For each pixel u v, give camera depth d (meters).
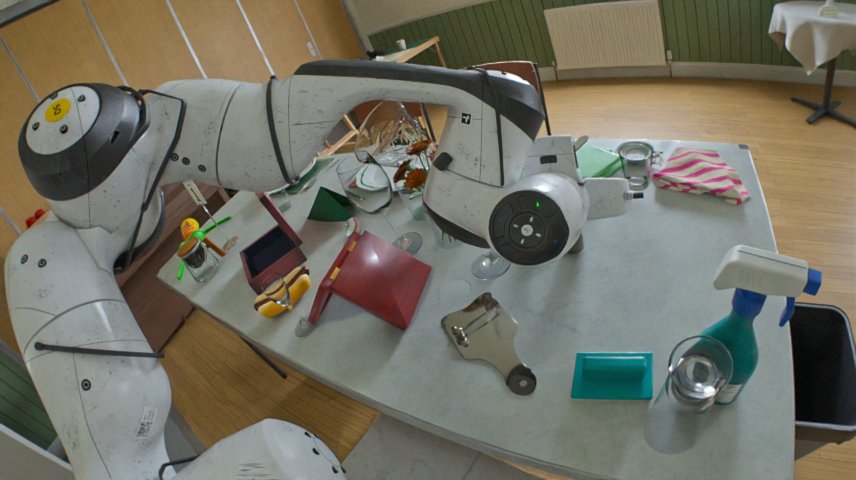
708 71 2.463
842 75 1.703
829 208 1.146
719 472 0.277
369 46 3.990
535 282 0.598
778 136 1.647
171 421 1.578
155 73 2.152
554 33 2.935
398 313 0.606
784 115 1.769
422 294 0.666
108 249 0.251
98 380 0.172
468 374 0.510
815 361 0.594
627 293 0.514
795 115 1.724
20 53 1.260
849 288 0.866
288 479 0.188
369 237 0.676
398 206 0.928
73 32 1.526
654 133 2.114
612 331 0.477
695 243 0.526
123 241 0.278
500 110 0.342
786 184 1.371
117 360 0.191
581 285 0.559
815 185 1.275
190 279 1.060
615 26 2.608
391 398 0.519
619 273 0.547
